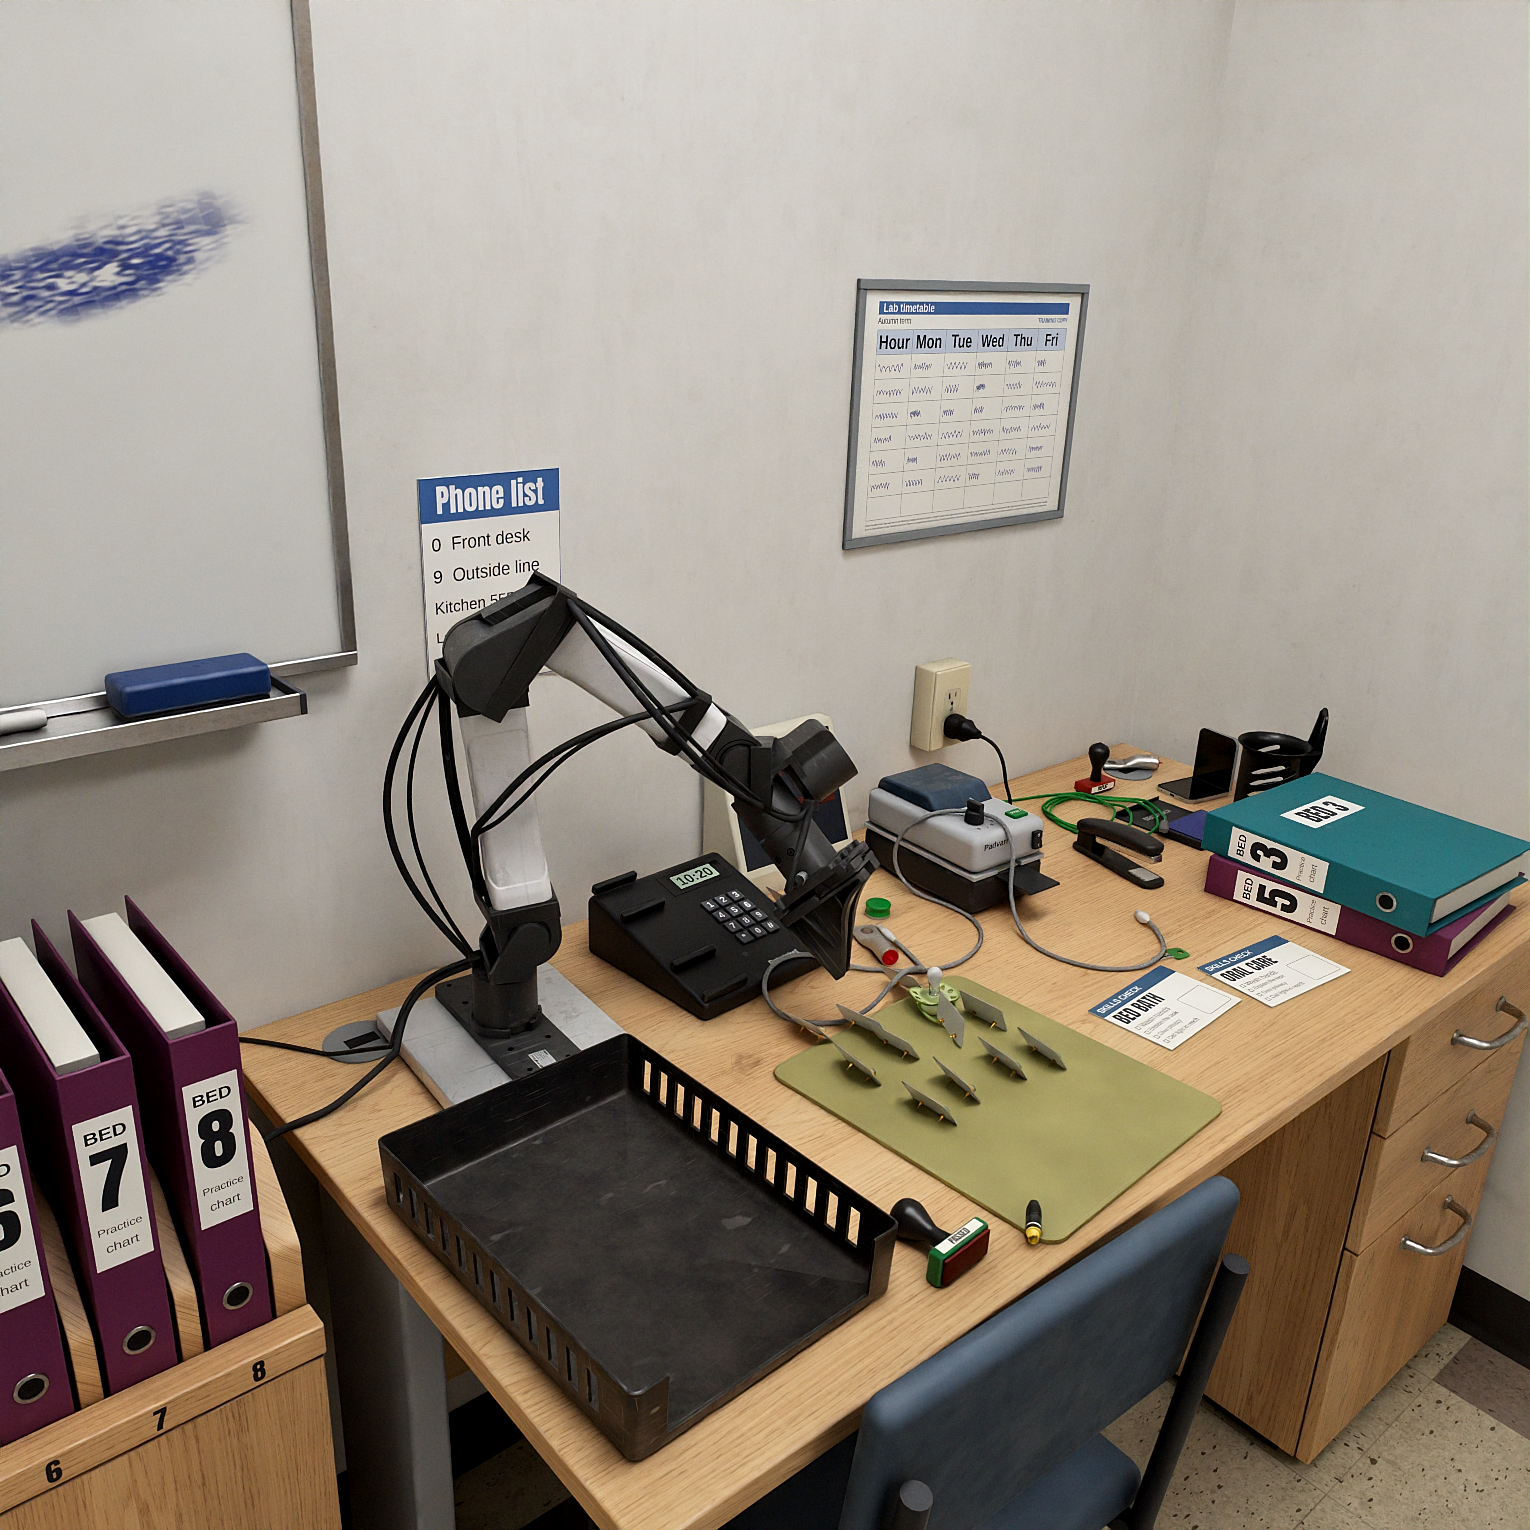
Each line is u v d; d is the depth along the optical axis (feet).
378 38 3.793
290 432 3.911
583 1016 4.432
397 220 3.979
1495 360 5.673
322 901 4.482
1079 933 5.252
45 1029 3.273
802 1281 3.401
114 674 3.702
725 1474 2.872
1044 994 4.804
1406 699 6.258
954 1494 3.134
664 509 4.926
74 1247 3.336
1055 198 5.799
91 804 3.898
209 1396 3.436
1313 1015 4.735
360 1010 4.542
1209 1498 5.692
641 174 4.461
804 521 5.397
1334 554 6.379
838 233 5.078
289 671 4.105
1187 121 6.227
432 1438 4.134
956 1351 2.955
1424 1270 6.035
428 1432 4.116
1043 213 5.778
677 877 5.069
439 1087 4.034
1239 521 6.717
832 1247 3.517
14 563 3.541
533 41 4.088
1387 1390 6.278
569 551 4.711
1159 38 5.933
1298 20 6.003
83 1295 3.385
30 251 3.358
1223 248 6.489
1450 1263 6.289
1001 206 5.600
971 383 5.782
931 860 5.445
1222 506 6.772
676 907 4.925
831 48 4.809
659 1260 3.453
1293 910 5.378
